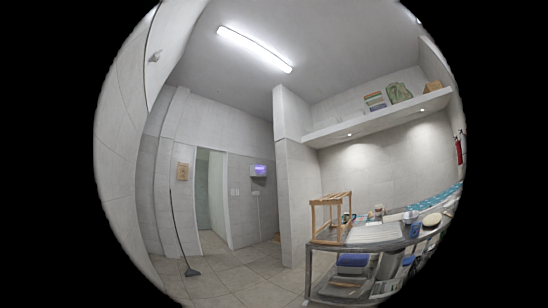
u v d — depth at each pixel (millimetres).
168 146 1387
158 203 1030
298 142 1978
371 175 1633
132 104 363
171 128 1460
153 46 274
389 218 638
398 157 1338
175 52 749
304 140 1996
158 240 793
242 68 1654
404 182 1177
